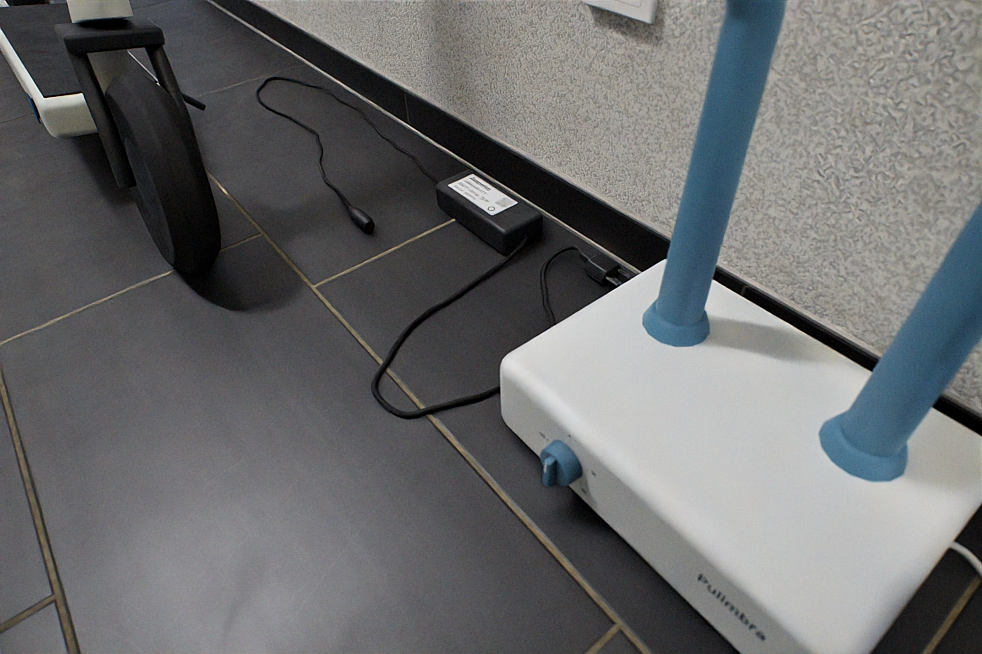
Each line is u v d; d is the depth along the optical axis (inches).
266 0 47.92
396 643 16.58
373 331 25.25
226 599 17.63
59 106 29.65
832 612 13.35
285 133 38.18
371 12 35.90
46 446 21.77
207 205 24.17
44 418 22.69
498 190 29.87
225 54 48.22
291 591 17.71
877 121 16.84
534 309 25.79
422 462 20.64
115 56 26.45
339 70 42.28
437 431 21.52
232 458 21.08
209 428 22.04
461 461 20.60
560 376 18.48
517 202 29.07
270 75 44.84
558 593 17.35
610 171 26.16
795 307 21.68
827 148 18.29
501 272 27.62
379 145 36.57
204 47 49.52
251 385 23.42
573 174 28.20
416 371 23.58
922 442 16.48
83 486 20.53
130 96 23.07
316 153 36.19
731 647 16.16
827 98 17.61
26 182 35.19
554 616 16.91
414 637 16.67
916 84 15.69
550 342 19.54
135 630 17.12
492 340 24.59
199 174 23.68
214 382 23.61
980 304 12.02
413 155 35.16
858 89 16.84
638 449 16.52
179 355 24.73
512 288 26.80
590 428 17.12
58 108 29.65
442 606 17.23
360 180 33.80
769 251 21.64
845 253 19.40
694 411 17.41
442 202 30.79
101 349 25.16
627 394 17.92
